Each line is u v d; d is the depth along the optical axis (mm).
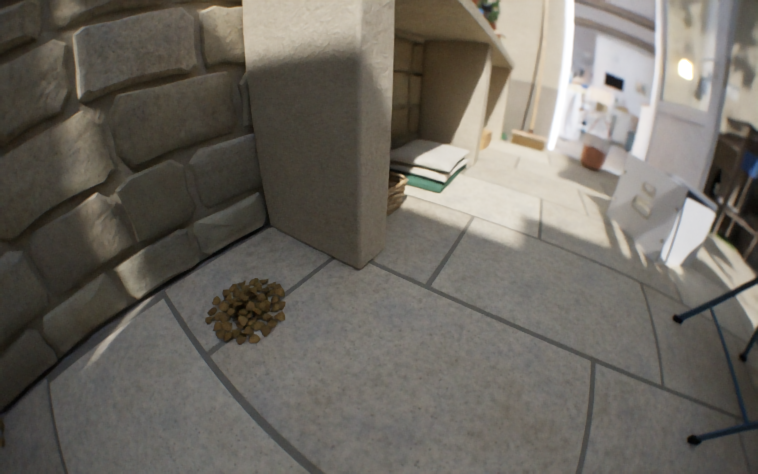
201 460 214
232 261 540
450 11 493
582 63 5933
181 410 264
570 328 374
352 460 239
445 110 1065
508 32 1475
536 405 273
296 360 352
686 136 641
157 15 241
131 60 251
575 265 523
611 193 1008
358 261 507
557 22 1179
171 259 456
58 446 127
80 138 236
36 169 177
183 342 358
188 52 329
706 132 438
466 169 1086
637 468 131
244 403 290
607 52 3112
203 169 462
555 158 1486
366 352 366
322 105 374
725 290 321
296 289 475
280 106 429
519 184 966
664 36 539
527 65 1539
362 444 255
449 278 499
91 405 219
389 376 333
